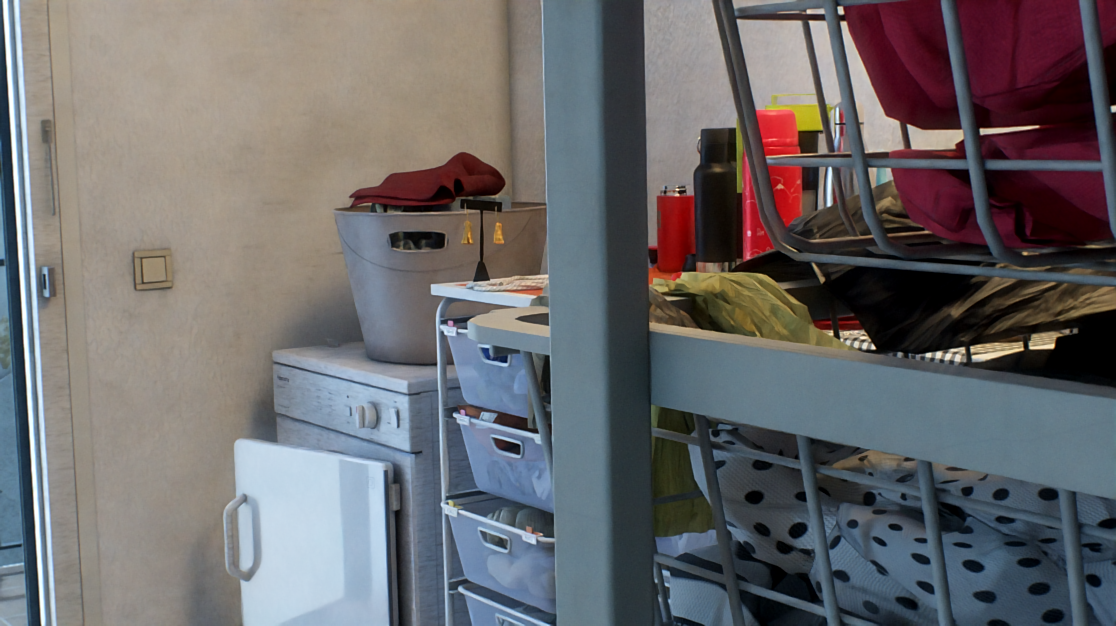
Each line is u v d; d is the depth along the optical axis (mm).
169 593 3744
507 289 2894
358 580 3313
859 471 467
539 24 3994
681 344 414
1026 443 328
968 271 399
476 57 4065
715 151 2927
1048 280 381
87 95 3548
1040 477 326
